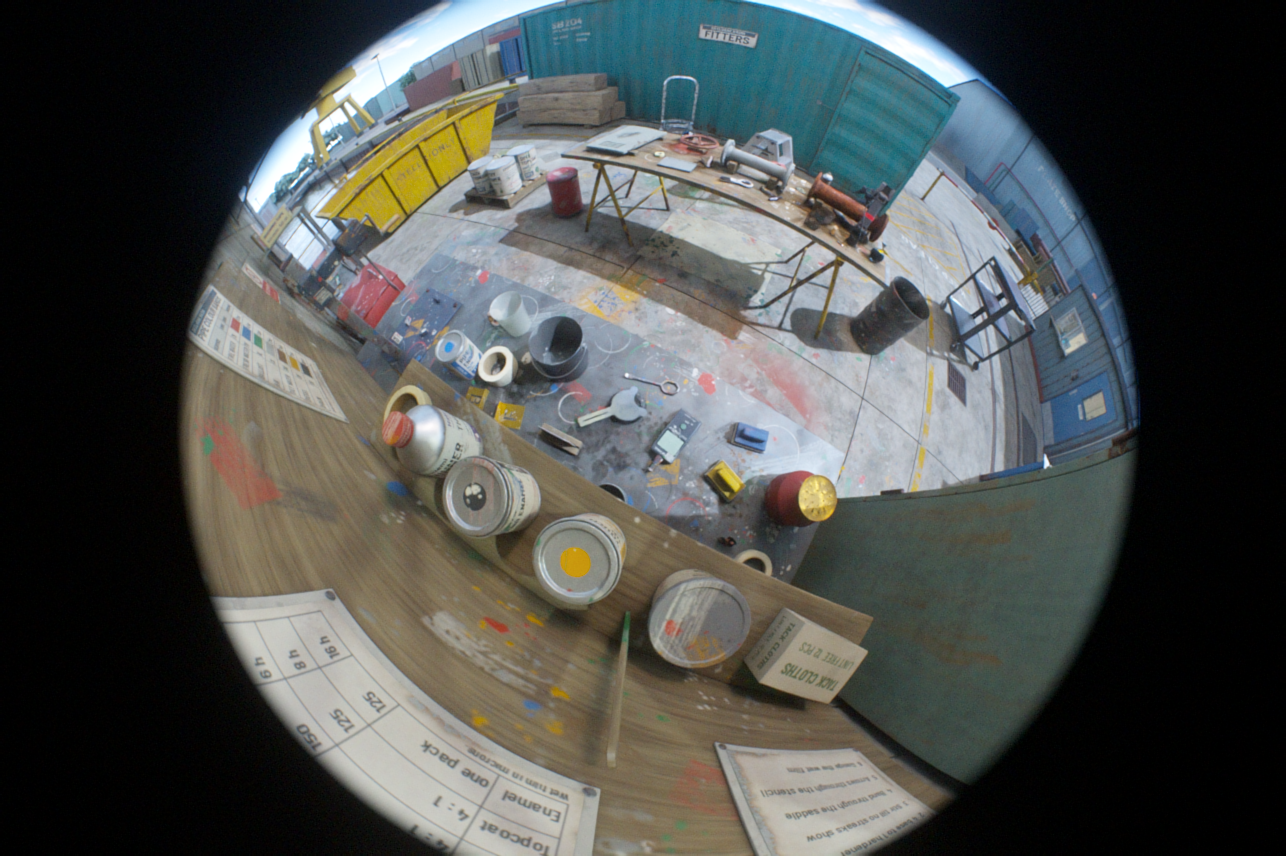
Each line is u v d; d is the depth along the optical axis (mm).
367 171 1518
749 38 993
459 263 923
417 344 817
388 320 850
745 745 173
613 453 775
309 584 80
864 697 313
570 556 271
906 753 132
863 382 1845
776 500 687
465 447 333
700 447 791
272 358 185
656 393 821
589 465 764
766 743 179
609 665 264
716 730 195
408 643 123
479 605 239
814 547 870
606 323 869
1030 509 194
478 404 786
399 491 329
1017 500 233
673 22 965
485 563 337
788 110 1868
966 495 376
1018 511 222
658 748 147
